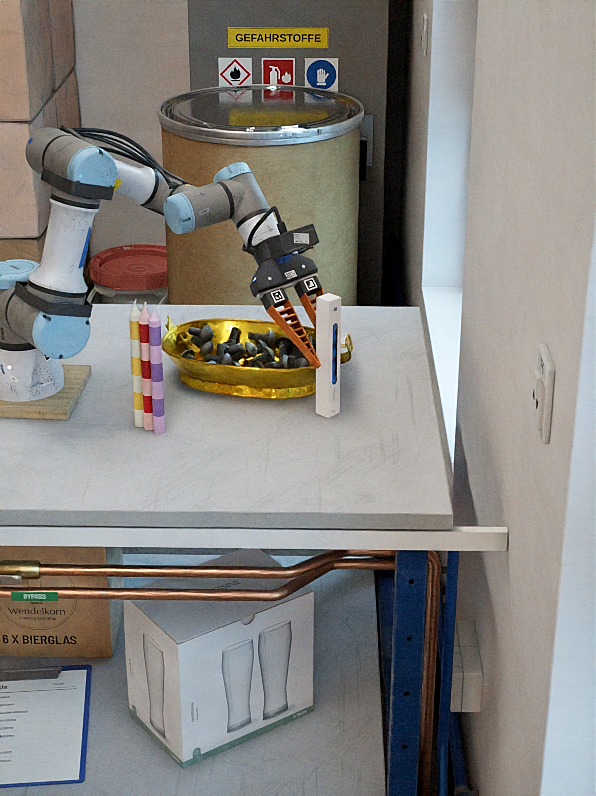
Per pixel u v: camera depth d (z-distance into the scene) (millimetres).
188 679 2224
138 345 2147
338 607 2719
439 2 3497
